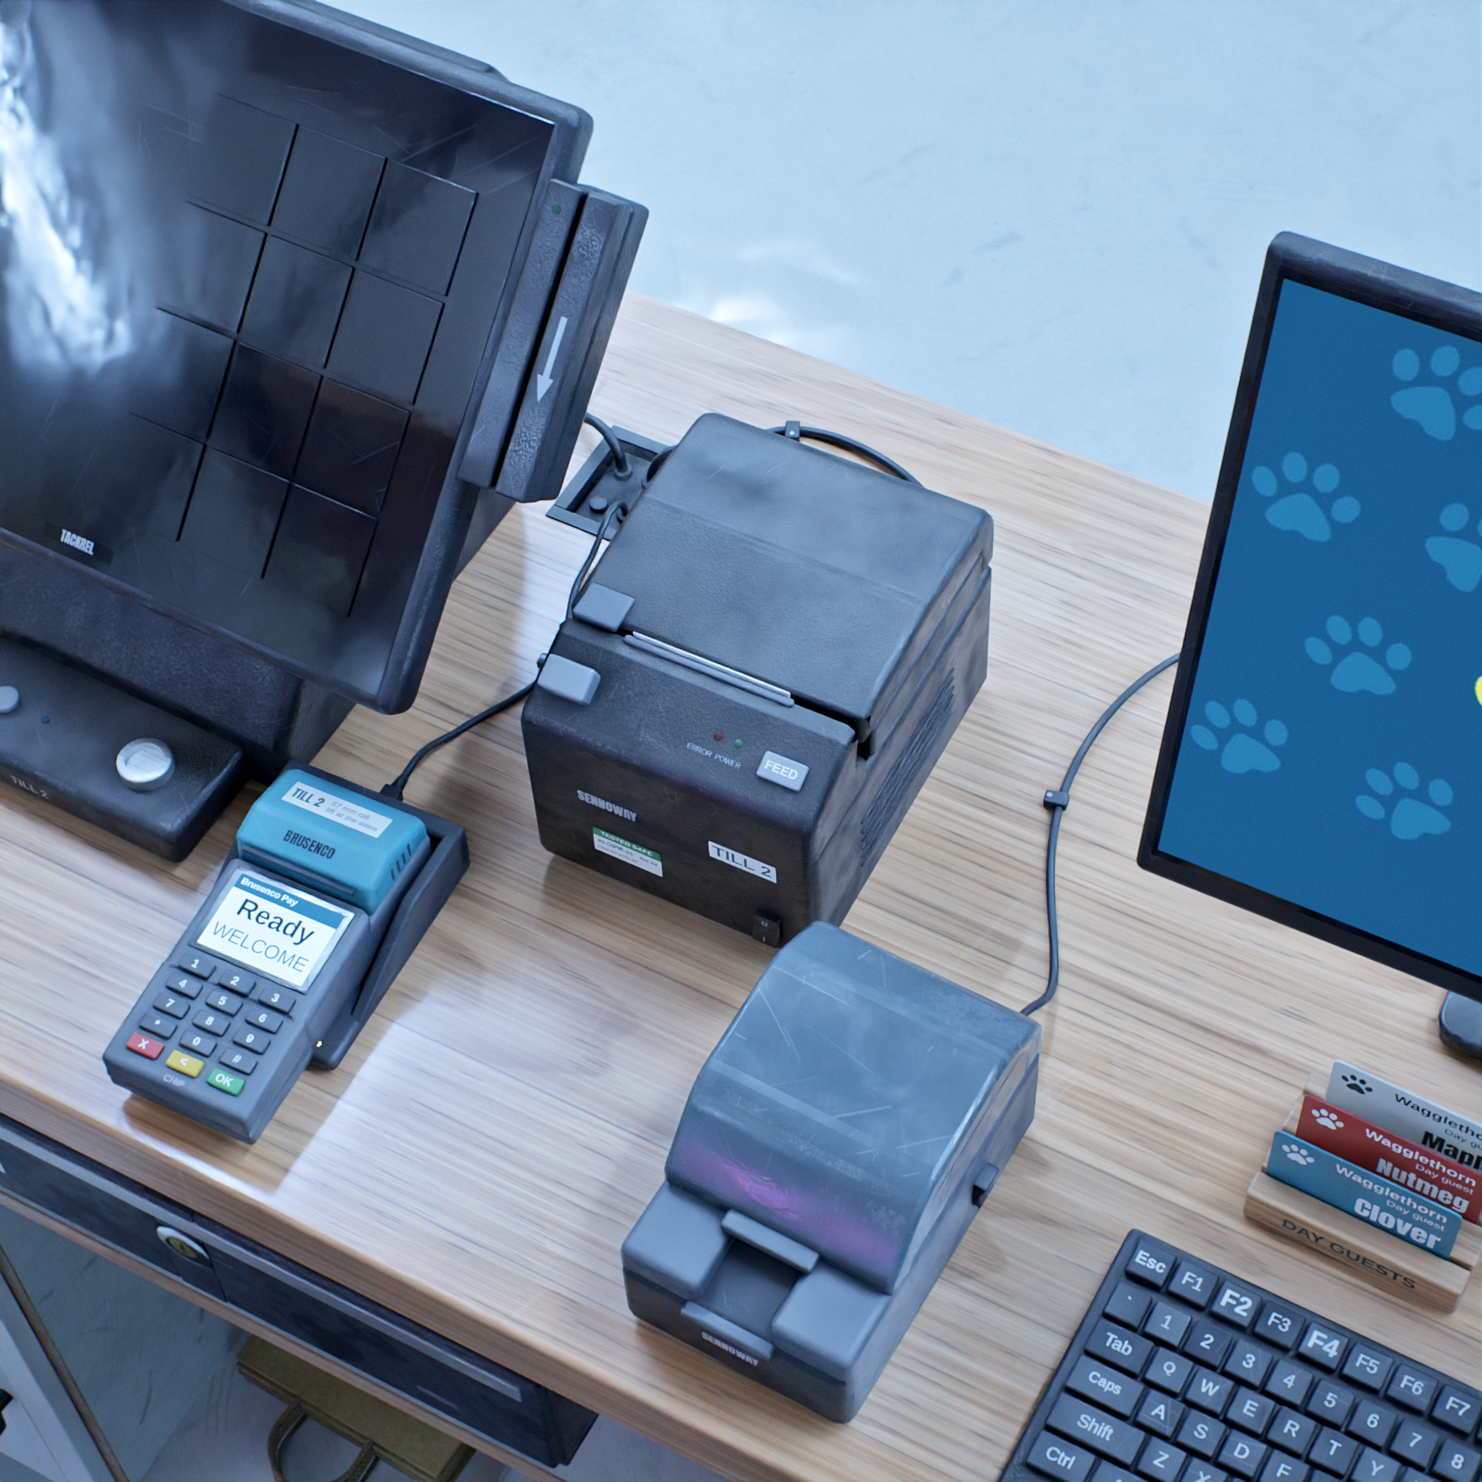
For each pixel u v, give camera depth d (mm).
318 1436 2148
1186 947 1384
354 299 1304
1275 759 1197
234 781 1435
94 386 1362
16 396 1379
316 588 1327
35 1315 1887
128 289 1349
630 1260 1232
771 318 2932
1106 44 3153
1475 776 1154
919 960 1385
